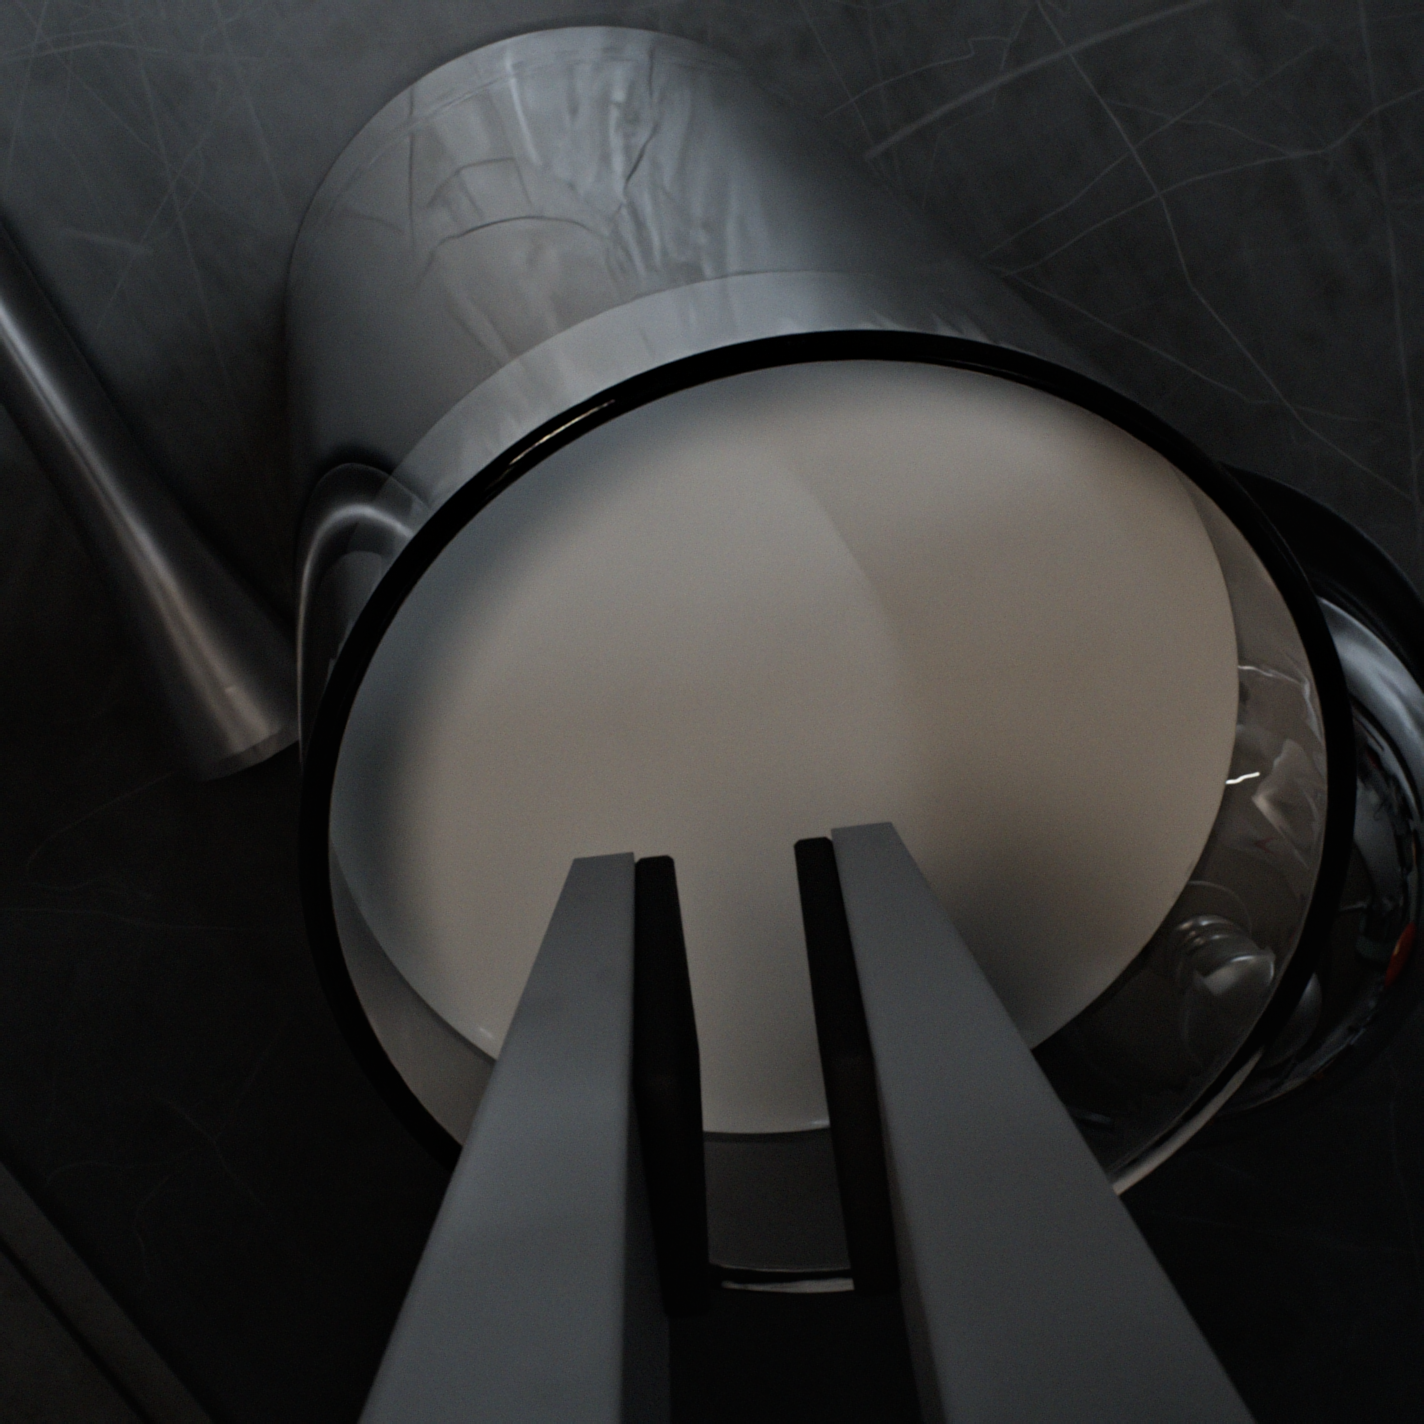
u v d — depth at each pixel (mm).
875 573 226
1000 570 227
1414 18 347
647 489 222
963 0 340
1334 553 360
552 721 227
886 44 341
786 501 223
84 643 352
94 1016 368
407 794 227
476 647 224
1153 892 237
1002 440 224
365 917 228
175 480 347
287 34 333
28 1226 1351
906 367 221
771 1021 237
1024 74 344
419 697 225
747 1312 392
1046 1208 117
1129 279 353
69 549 348
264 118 335
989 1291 110
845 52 341
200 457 347
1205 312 356
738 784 230
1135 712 232
